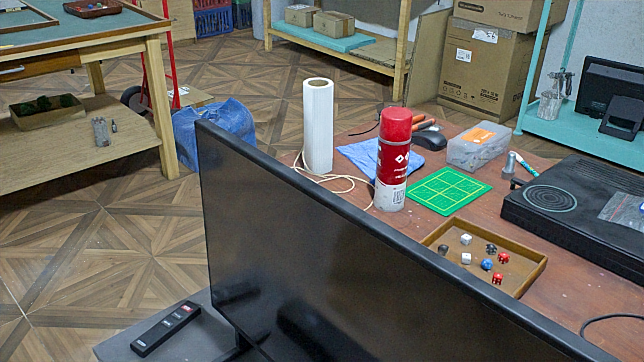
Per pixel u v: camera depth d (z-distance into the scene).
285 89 3.773
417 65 3.335
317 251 0.793
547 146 3.083
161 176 2.740
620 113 2.864
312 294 0.843
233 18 5.009
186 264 2.160
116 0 2.616
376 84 3.880
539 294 0.964
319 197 0.747
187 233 2.335
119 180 2.701
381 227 0.685
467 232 1.106
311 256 0.809
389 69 3.590
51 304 1.964
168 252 2.223
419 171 1.330
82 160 2.421
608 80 2.876
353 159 1.369
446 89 3.487
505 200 1.137
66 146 2.532
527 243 1.089
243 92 3.714
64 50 2.136
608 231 1.037
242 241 0.961
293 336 0.934
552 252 1.066
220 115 2.811
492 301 0.577
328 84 1.219
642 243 1.007
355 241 0.717
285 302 0.916
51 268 2.131
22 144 2.542
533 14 2.938
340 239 0.741
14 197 2.557
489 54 3.180
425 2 3.915
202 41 4.688
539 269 0.984
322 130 1.251
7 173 2.315
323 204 0.745
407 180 1.293
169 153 2.644
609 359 0.513
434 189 1.254
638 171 2.852
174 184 2.676
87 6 2.549
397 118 1.067
